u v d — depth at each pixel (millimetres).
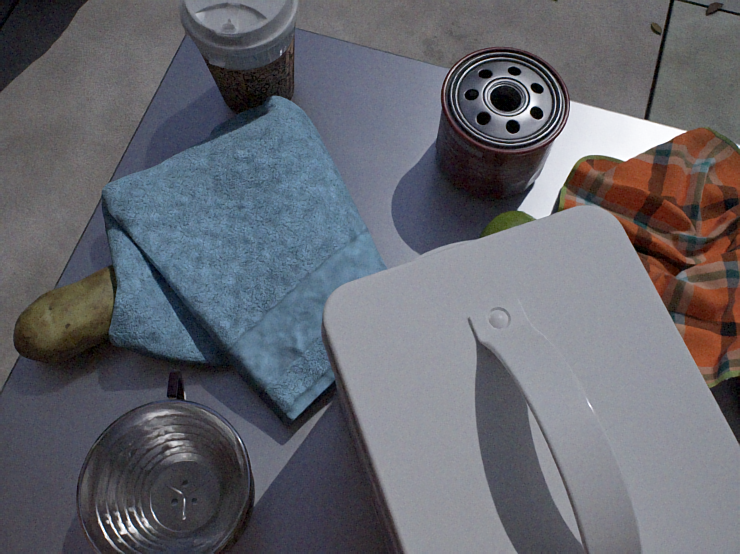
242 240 587
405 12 1869
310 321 570
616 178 661
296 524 555
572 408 347
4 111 1755
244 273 577
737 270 613
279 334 568
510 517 368
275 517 556
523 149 577
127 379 595
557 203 656
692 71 1807
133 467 543
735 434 581
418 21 1859
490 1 1883
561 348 401
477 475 376
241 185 603
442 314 408
